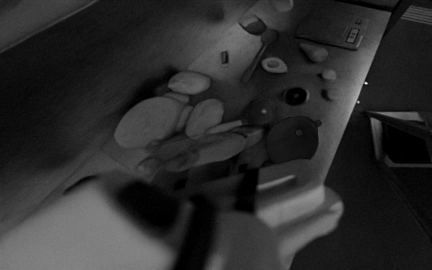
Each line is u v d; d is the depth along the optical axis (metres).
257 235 0.074
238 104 0.454
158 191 0.072
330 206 0.122
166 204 0.069
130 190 0.064
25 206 0.332
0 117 0.262
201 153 0.231
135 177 0.072
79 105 0.339
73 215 0.052
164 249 0.053
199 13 0.486
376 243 0.841
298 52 0.543
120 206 0.057
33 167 0.319
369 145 1.085
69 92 0.318
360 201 0.933
